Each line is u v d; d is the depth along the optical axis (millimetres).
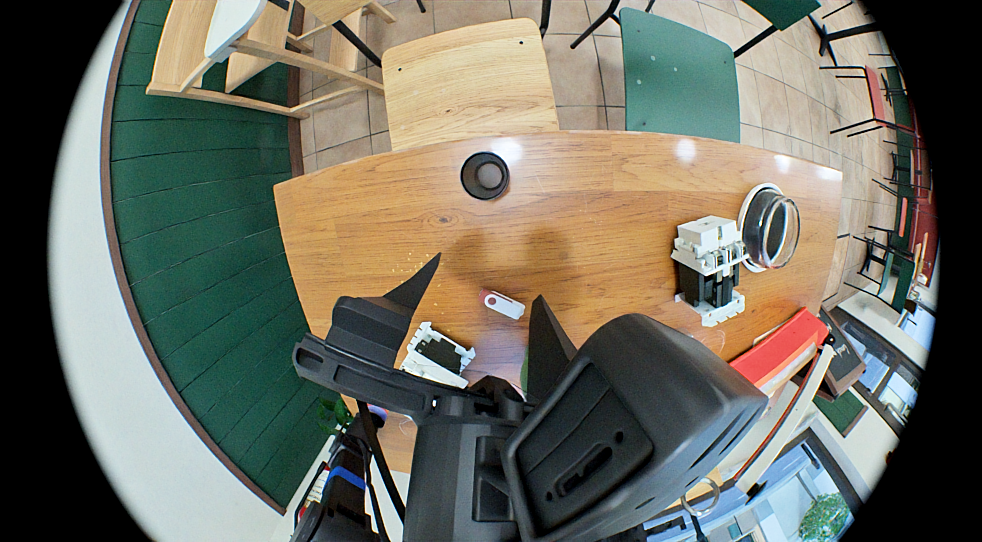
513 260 327
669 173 278
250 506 375
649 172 281
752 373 292
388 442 480
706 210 284
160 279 338
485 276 337
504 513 55
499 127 549
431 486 64
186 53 232
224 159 588
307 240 345
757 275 301
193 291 466
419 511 57
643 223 300
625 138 272
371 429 92
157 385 250
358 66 905
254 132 718
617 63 832
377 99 952
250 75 439
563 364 137
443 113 548
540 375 151
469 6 801
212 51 225
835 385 269
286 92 856
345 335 89
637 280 322
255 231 774
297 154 1004
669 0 674
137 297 244
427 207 316
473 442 74
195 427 327
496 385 99
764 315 320
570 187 296
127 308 199
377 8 697
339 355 88
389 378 94
